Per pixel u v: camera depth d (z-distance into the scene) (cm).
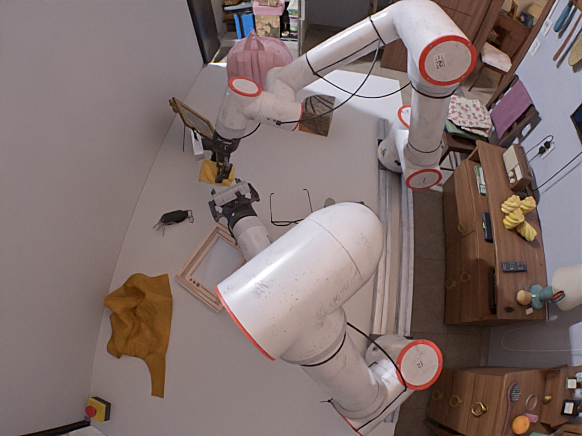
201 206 95.8
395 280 84.1
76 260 67.0
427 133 58.7
